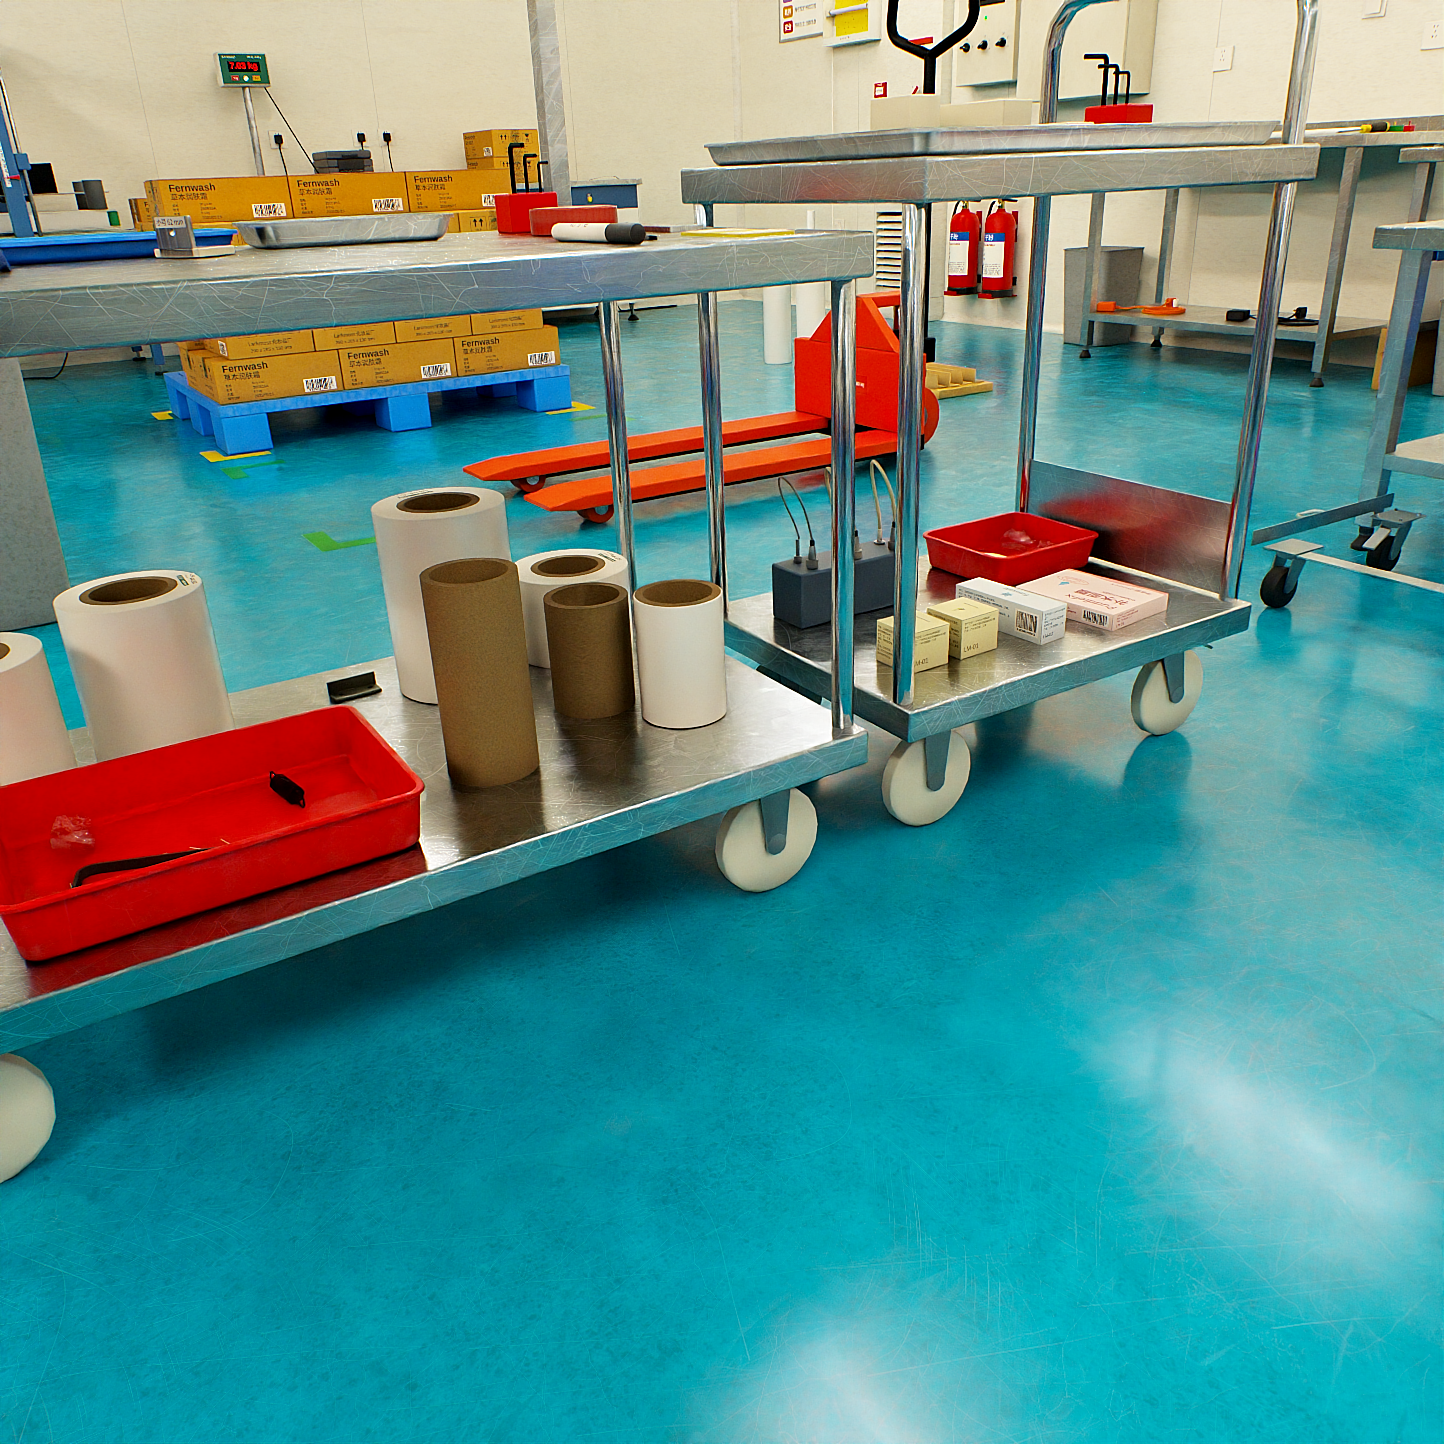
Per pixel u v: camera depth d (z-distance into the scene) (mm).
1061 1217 942
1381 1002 1166
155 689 1230
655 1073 1111
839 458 1187
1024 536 1898
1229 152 1320
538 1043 1155
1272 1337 840
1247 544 2550
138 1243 952
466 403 4553
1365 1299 865
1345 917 1297
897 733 1370
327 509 3118
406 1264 924
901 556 1290
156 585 1286
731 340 5996
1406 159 3699
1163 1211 944
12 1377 847
